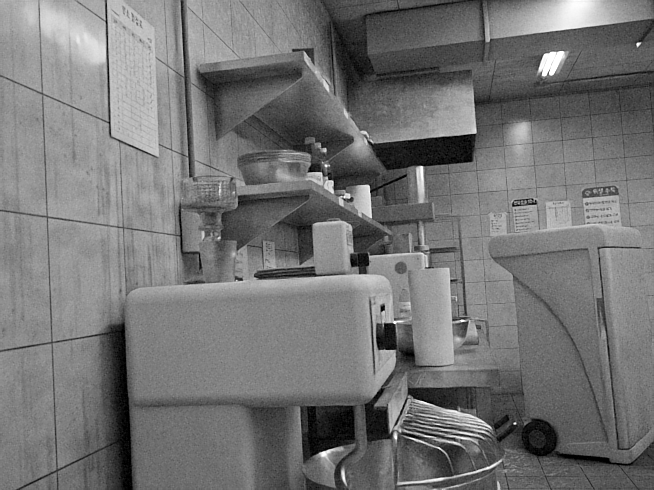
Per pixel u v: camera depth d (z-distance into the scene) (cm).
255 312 115.5
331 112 226.1
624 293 385.4
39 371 103.7
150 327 119.2
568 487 332.2
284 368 114.1
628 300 391.0
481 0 382.4
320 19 363.8
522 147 603.7
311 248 271.5
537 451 390.8
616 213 585.7
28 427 100.2
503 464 378.9
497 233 604.6
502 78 542.9
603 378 369.6
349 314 112.4
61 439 108.0
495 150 608.2
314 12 348.1
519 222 601.3
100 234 124.2
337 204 206.2
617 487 327.7
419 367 165.0
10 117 101.1
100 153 126.3
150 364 118.9
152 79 150.0
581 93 595.7
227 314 116.5
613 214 586.2
